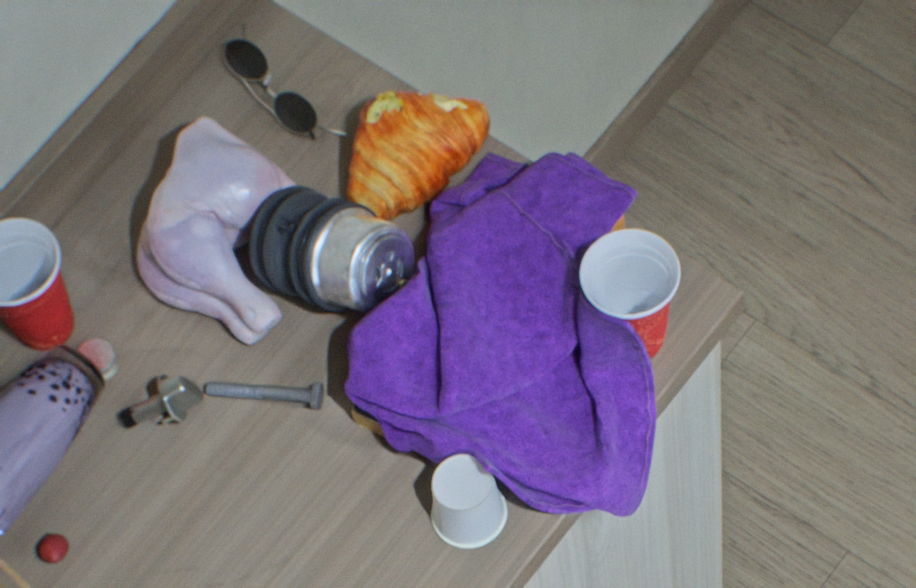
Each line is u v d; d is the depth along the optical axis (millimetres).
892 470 2999
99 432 2068
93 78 2111
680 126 3208
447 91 2695
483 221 2061
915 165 3163
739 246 3133
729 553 2970
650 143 3200
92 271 2129
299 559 2011
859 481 2996
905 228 3128
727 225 3146
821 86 3218
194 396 2048
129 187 2160
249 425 2061
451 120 2100
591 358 2022
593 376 2038
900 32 3242
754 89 3222
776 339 3078
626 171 3186
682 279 2089
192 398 2050
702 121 3208
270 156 2163
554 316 2034
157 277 2084
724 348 3078
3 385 2091
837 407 3036
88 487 2048
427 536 2012
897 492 2987
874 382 3046
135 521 2033
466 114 2115
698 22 3184
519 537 2006
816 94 3213
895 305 3086
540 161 2088
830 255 3119
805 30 3253
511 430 2011
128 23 2109
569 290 2013
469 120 2114
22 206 2091
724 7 3208
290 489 2036
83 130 2105
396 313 1999
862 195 3150
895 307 3085
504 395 2010
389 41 2520
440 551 2006
